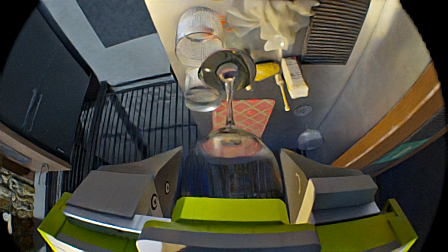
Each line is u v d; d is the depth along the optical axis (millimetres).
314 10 319
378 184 1088
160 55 1508
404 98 265
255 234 53
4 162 854
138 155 3551
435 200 1647
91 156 1410
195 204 61
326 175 95
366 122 474
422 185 2056
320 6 307
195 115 708
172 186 127
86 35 1144
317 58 456
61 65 1068
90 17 1004
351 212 79
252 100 639
